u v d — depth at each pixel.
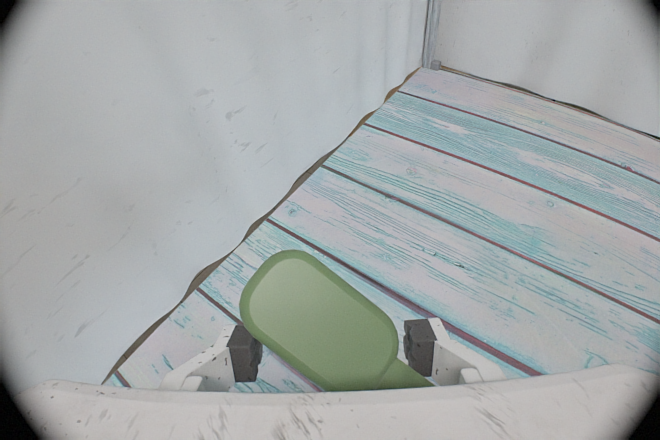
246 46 0.335
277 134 0.442
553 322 0.357
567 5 0.519
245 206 0.454
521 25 0.596
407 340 0.136
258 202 0.470
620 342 0.331
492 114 0.619
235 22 0.311
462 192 0.495
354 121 0.607
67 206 0.250
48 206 0.238
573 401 0.077
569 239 0.427
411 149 0.567
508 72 0.674
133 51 0.242
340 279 0.122
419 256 0.428
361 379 0.113
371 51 0.553
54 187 0.235
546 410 0.076
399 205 0.487
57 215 0.247
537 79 0.643
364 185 0.519
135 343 1.229
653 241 0.411
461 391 0.086
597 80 0.573
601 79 0.567
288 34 0.382
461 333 0.360
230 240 0.441
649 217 0.437
